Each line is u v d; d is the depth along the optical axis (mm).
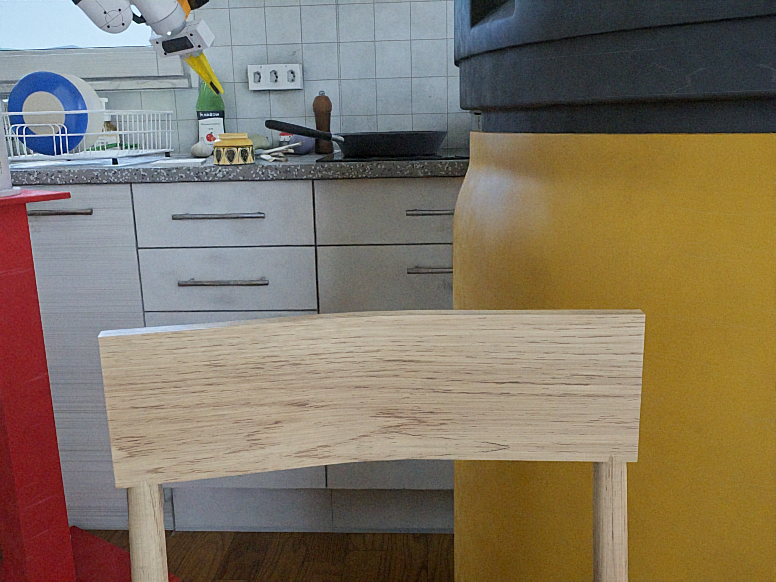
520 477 794
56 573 1599
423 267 1643
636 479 667
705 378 607
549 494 754
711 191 597
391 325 583
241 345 567
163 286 1688
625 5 602
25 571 1551
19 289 1463
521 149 762
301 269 1660
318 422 593
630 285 638
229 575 1706
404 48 2097
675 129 624
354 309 1674
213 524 1891
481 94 811
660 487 651
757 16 539
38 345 1508
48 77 1751
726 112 594
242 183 1625
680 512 643
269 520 1879
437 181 1599
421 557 1757
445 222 1618
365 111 2142
